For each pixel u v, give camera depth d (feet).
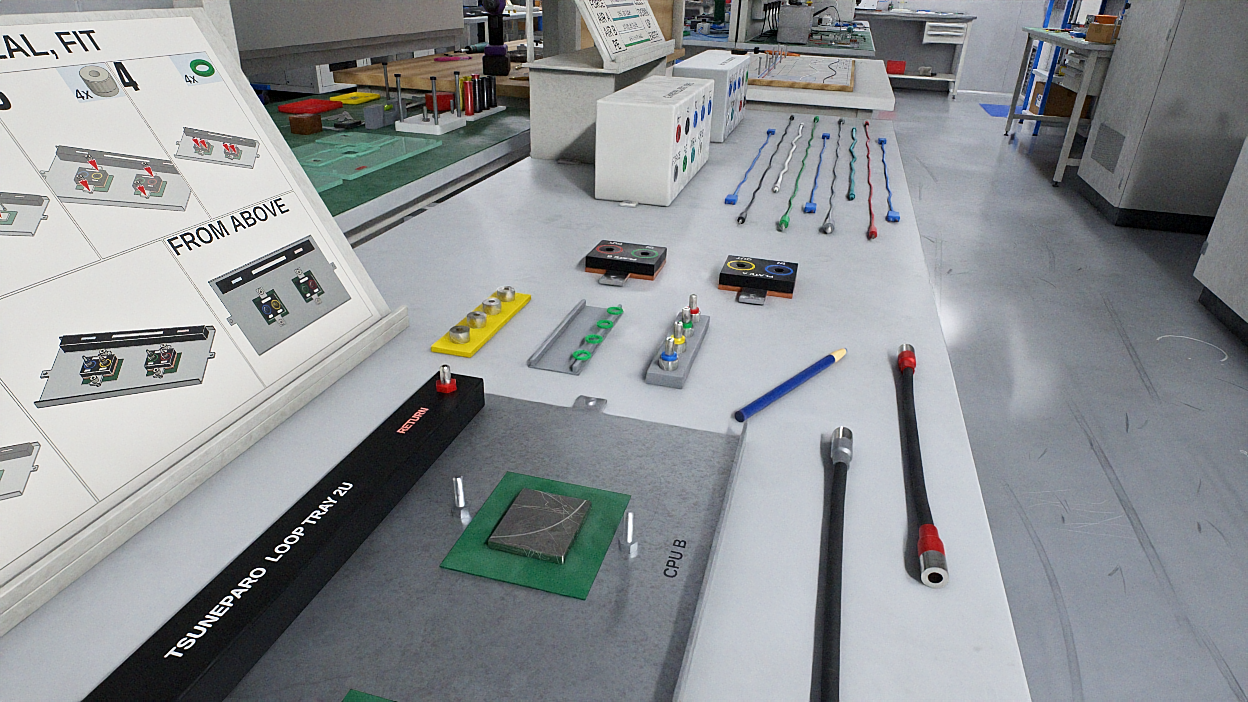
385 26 7.824
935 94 29.016
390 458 1.646
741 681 1.277
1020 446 6.878
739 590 1.467
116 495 1.562
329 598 1.392
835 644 1.320
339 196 3.828
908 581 1.506
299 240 2.227
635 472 1.779
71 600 1.383
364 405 2.029
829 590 1.439
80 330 1.608
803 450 1.912
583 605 1.400
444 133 5.368
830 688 1.235
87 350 1.607
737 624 1.390
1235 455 6.875
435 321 2.525
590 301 2.727
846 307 2.764
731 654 1.327
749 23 14.658
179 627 1.211
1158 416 7.460
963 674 1.307
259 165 2.188
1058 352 8.698
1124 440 7.036
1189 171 12.859
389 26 7.888
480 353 2.328
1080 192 15.618
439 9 8.741
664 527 1.606
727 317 2.643
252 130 2.209
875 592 1.475
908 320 2.678
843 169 4.802
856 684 1.280
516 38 24.920
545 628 1.348
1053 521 5.923
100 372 1.615
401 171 4.337
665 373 2.171
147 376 1.700
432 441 1.753
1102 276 11.084
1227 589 5.313
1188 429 7.257
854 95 6.731
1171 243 12.687
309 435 1.892
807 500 1.729
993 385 7.916
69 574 1.411
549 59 4.732
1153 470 6.610
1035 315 9.662
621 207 3.837
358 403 2.037
